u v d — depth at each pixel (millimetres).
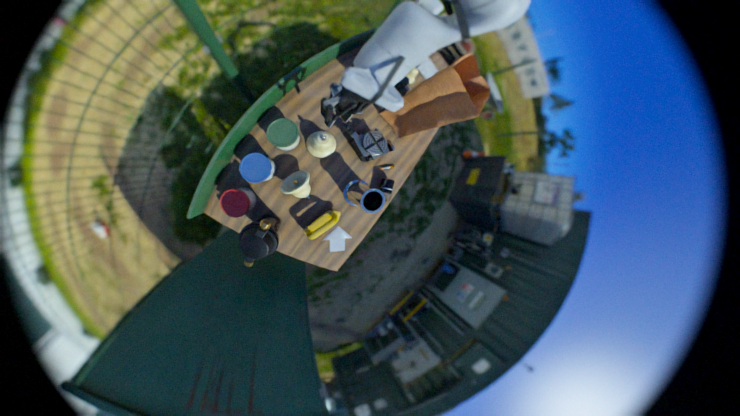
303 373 204
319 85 376
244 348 188
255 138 346
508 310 1121
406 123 458
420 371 1220
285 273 698
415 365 1379
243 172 297
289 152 404
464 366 850
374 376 1541
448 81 214
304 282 730
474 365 769
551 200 871
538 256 1218
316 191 472
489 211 1575
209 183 279
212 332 165
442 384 811
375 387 1253
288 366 208
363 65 117
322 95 392
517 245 1652
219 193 330
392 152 558
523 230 1393
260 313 357
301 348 304
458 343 1310
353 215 552
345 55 368
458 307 1582
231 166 332
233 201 300
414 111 388
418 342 1785
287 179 406
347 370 1753
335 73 382
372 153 454
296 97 361
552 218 815
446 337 1541
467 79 277
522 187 1323
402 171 600
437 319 1928
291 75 275
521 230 1459
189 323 132
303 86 357
